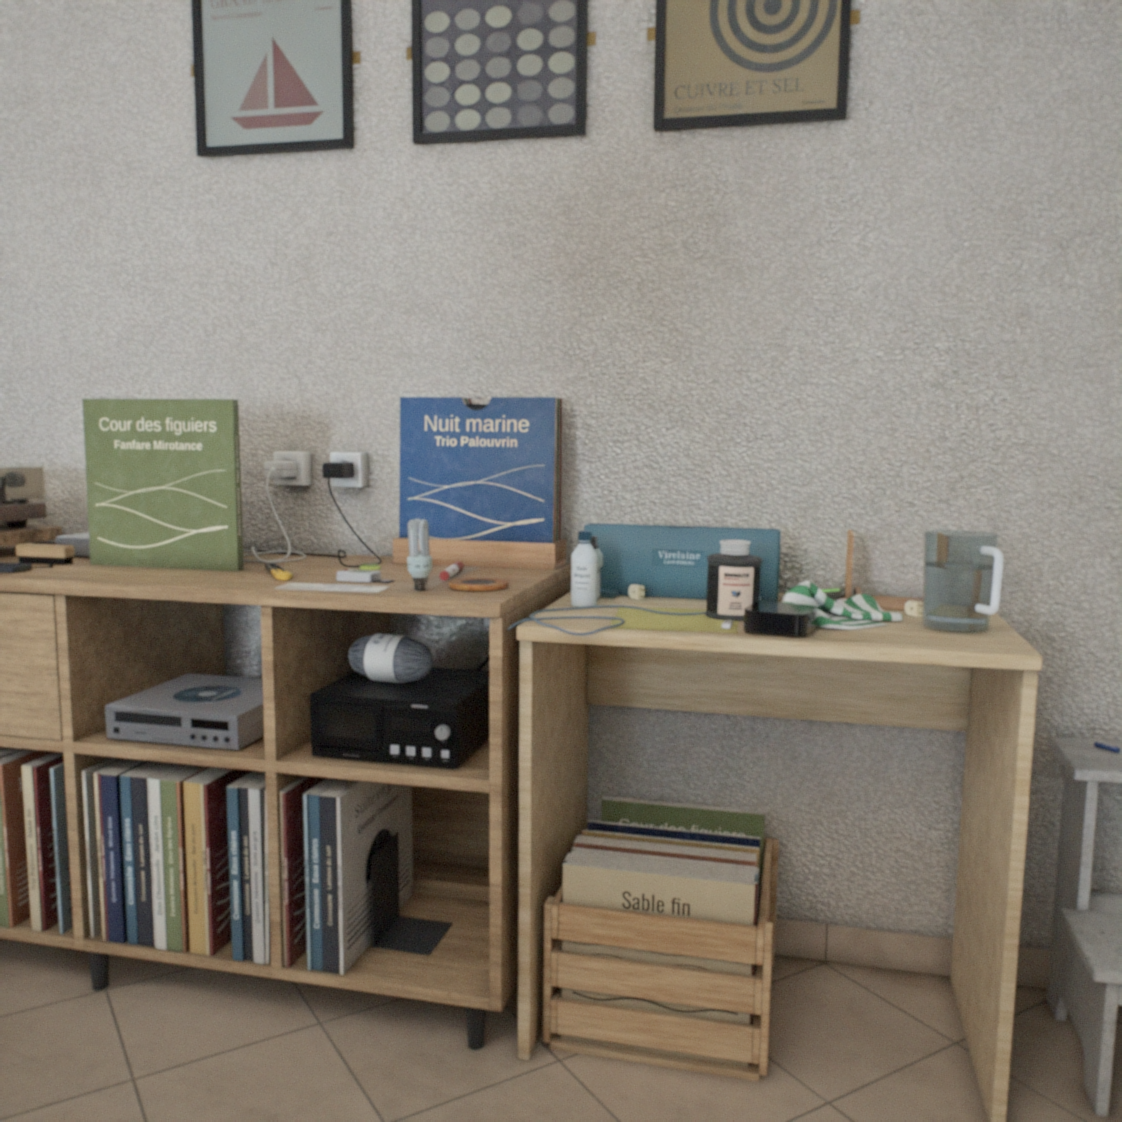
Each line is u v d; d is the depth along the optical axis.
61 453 2.296
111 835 1.797
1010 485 1.840
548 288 1.991
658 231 1.929
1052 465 1.820
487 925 1.902
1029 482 1.832
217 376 2.181
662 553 1.857
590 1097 1.597
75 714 1.789
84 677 1.808
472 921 1.917
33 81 2.196
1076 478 1.813
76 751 1.785
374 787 1.819
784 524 1.942
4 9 2.190
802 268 1.877
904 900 1.978
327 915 1.717
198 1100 1.580
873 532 1.906
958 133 1.788
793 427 1.916
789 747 1.993
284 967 1.746
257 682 1.962
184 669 2.101
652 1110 1.568
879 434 1.882
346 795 1.706
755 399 1.926
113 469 1.901
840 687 1.913
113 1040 1.733
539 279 1.993
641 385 1.973
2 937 1.875
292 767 1.688
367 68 2.021
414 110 1.991
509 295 2.011
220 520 1.862
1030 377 1.810
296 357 2.133
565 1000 1.707
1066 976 1.760
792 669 1.929
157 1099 1.581
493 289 2.017
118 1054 1.694
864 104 1.817
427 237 2.035
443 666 2.143
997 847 1.558
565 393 2.009
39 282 2.254
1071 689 1.859
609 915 1.665
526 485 1.943
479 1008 1.703
